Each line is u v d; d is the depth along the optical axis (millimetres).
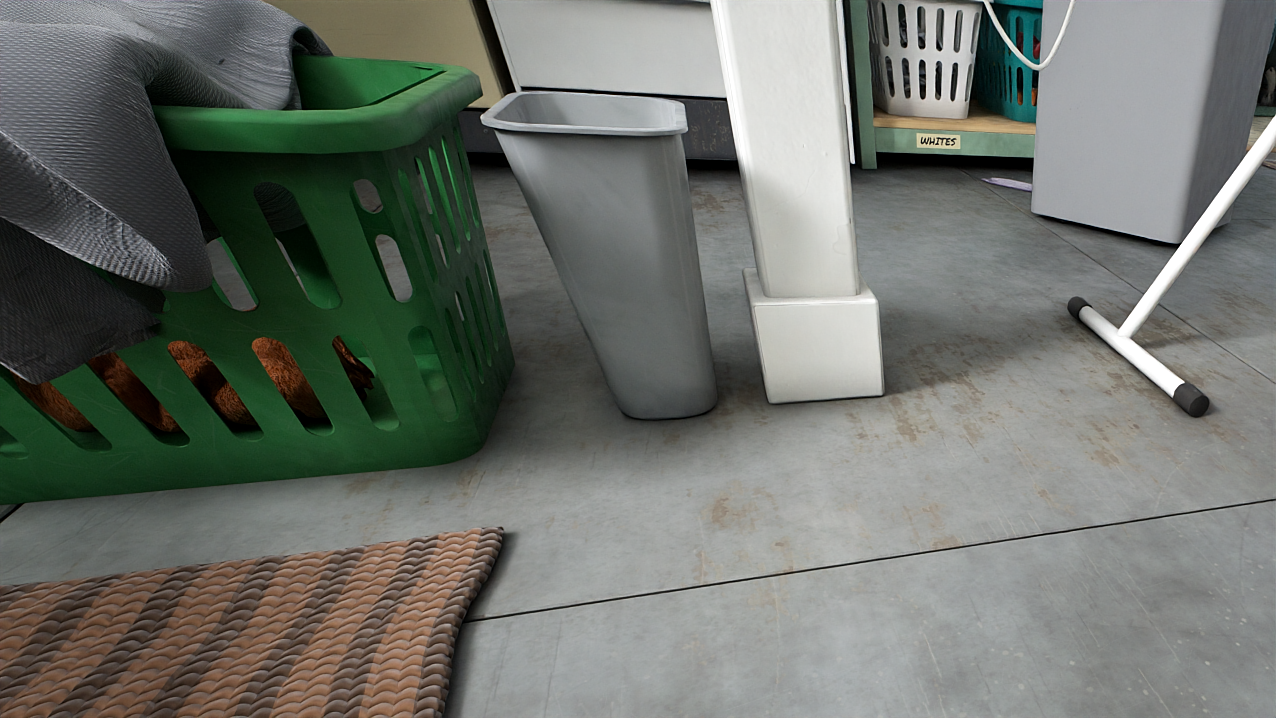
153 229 423
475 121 1480
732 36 602
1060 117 1461
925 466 721
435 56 1397
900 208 1584
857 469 705
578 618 513
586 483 646
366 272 533
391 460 630
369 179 507
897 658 509
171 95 454
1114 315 1139
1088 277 1292
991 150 1978
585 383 798
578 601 527
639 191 605
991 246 1401
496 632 495
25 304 445
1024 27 1868
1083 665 520
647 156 591
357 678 443
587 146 573
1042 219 1621
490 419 708
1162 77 1333
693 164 1758
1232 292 1297
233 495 589
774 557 586
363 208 732
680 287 669
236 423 666
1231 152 1537
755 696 471
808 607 543
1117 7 1310
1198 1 1245
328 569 516
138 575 495
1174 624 564
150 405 618
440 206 621
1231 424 860
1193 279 1342
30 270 451
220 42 619
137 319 498
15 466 540
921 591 569
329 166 486
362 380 710
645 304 665
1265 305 1253
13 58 387
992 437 782
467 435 654
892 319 1039
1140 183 1451
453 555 540
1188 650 542
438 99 571
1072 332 1061
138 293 537
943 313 1077
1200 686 513
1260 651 548
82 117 397
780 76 629
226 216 482
